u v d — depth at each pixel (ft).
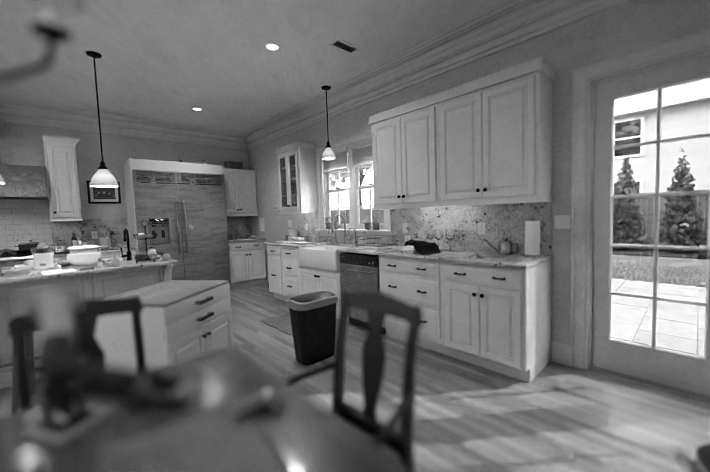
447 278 9.128
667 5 6.980
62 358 1.890
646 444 5.788
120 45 9.959
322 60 11.376
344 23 9.222
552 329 9.059
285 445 2.565
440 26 9.539
